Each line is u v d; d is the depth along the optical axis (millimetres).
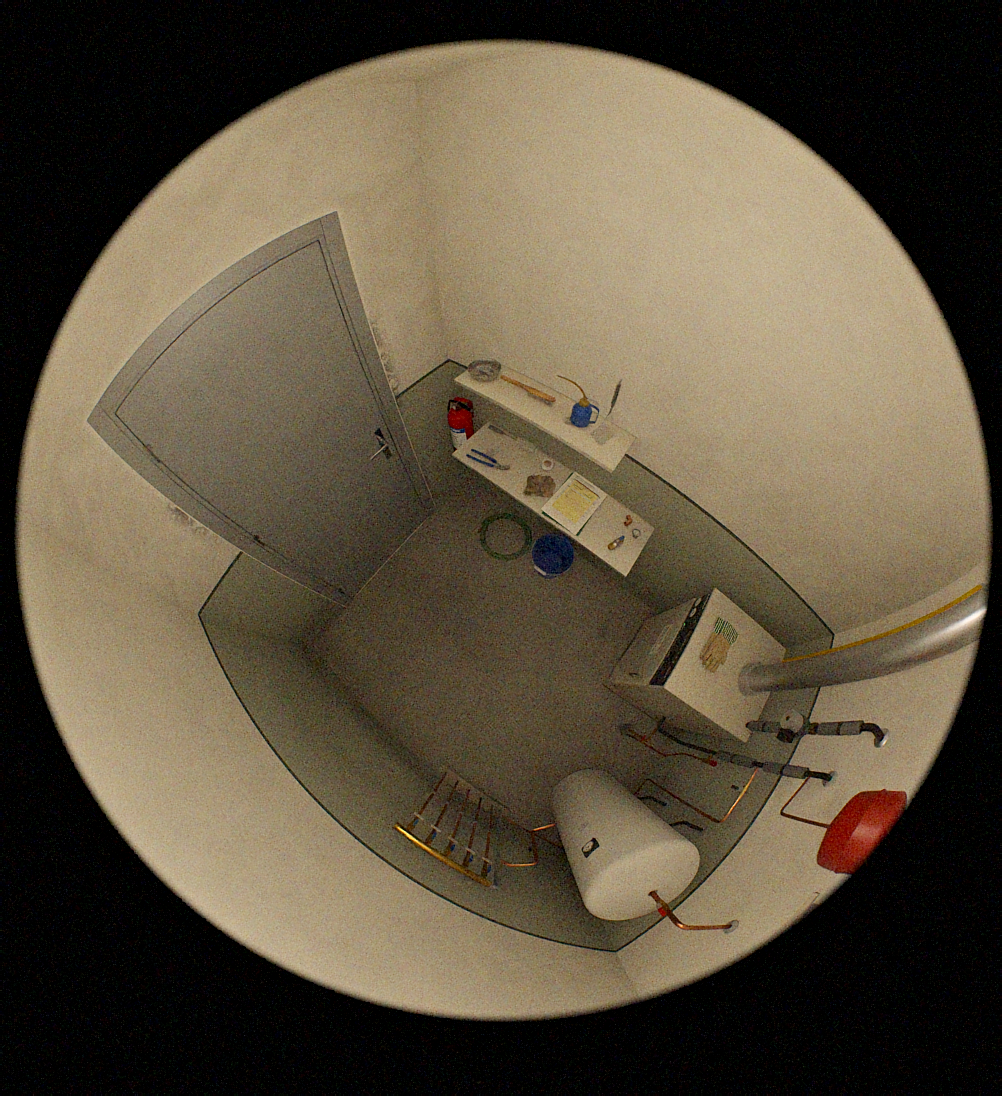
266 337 717
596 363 1034
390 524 2123
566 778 1611
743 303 497
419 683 1993
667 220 442
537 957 281
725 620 1264
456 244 896
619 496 1543
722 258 436
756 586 1208
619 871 564
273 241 465
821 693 764
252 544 1158
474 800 1591
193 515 798
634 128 213
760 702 1064
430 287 1132
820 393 485
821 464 613
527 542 2389
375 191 566
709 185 270
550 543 2268
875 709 372
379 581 2299
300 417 1065
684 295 608
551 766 1738
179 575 823
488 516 2514
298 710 1187
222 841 224
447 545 2417
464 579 2307
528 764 1749
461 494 2598
